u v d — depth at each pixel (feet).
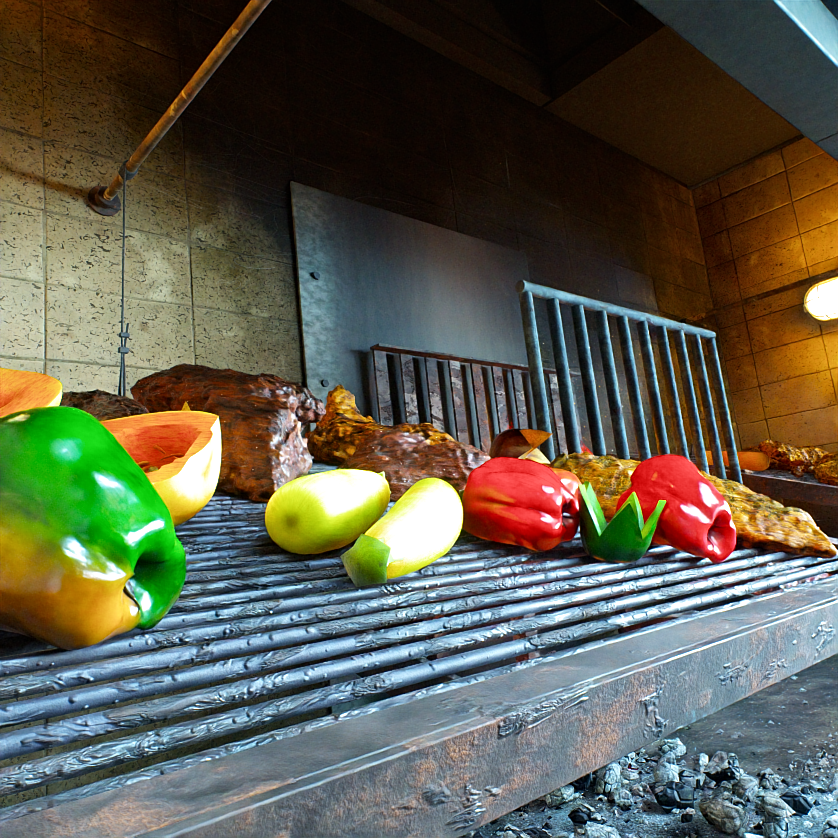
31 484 0.963
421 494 1.657
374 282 5.055
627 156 8.239
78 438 1.018
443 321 5.448
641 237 7.955
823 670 4.126
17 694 0.865
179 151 4.265
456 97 6.220
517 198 6.510
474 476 1.948
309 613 1.223
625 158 8.102
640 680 1.082
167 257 4.064
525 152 6.757
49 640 0.946
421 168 5.705
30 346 3.478
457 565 1.653
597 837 1.917
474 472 1.961
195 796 0.652
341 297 4.822
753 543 2.258
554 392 6.046
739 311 8.583
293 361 4.484
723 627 1.337
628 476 2.504
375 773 0.741
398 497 2.427
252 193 4.554
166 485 1.481
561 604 1.464
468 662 1.088
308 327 4.583
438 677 1.051
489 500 1.881
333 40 5.348
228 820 0.631
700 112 7.509
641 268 7.794
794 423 8.056
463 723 0.847
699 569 1.868
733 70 3.098
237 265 4.362
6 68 3.694
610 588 1.588
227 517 1.932
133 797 0.642
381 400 4.740
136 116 4.126
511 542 1.902
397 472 2.445
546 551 1.886
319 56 5.215
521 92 6.844
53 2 3.939
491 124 6.486
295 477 2.355
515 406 5.805
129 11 4.243
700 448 4.794
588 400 4.066
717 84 7.062
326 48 5.281
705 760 2.682
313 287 4.680
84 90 3.949
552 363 6.331
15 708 0.804
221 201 4.389
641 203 8.128
